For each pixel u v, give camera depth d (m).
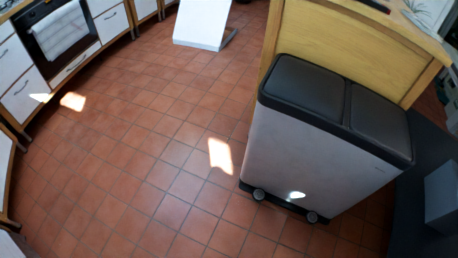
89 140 1.247
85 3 1.093
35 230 0.958
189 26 1.624
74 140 1.247
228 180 1.143
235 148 1.235
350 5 0.432
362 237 1.004
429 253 0.728
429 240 0.759
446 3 0.661
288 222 1.045
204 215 1.053
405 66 0.500
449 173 0.708
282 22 0.612
